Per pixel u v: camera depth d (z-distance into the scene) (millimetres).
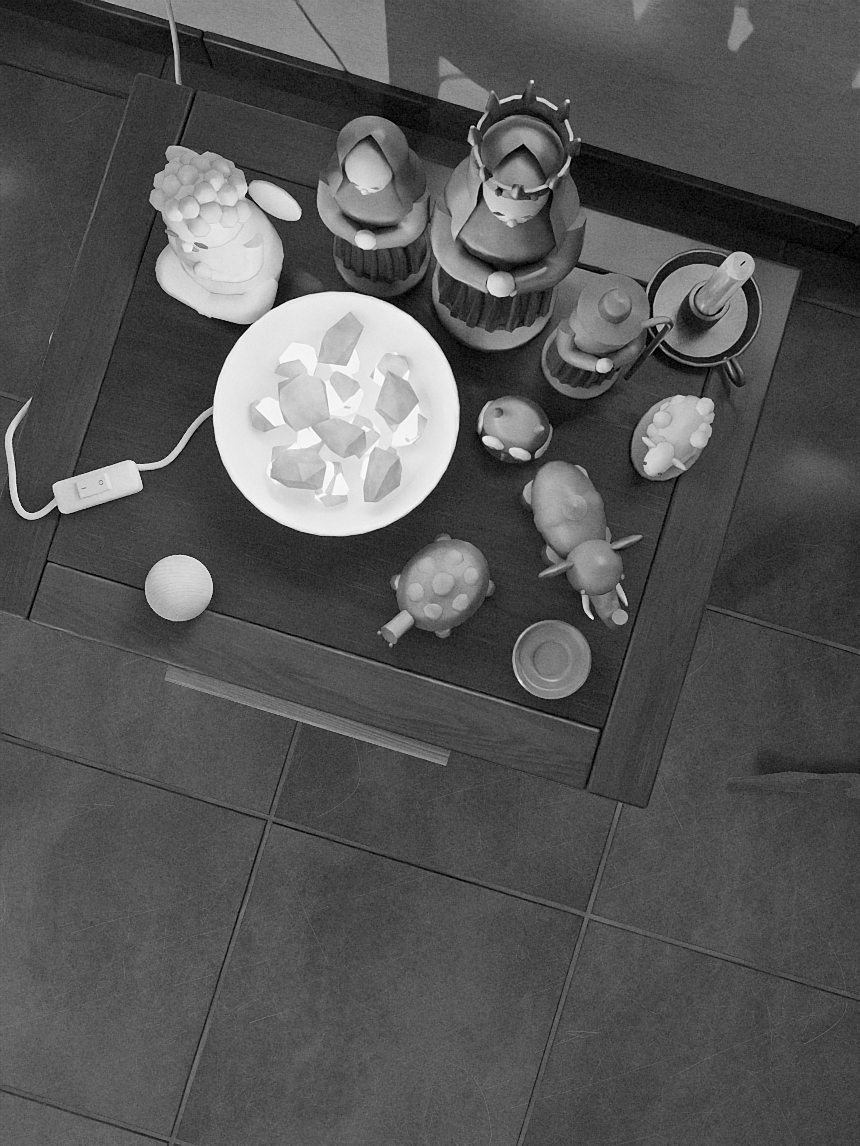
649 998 1267
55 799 1277
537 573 860
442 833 1275
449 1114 1261
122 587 858
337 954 1269
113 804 1276
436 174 872
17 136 1311
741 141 1131
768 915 1271
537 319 848
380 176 678
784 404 1297
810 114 1043
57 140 1311
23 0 1278
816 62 959
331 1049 1264
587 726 854
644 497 862
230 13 1186
